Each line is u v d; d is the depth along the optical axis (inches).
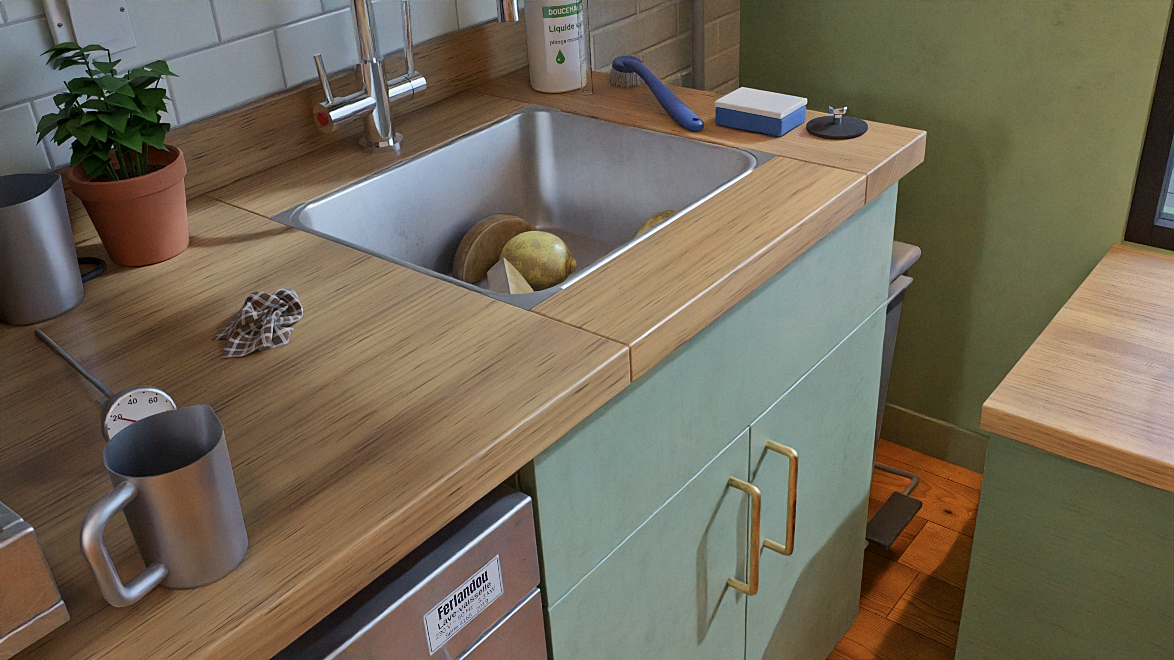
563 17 57.39
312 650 30.22
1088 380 58.35
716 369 43.76
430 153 52.75
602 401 35.49
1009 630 63.23
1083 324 63.37
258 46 50.26
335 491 29.98
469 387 34.20
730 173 51.33
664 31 75.35
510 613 36.59
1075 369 59.34
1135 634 57.99
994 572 62.12
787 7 79.67
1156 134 68.23
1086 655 60.57
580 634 41.01
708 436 44.86
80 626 26.00
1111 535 56.35
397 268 41.81
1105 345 61.27
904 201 80.43
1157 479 52.57
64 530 29.16
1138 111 67.57
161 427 27.32
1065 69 69.24
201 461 25.40
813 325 50.17
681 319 38.06
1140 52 66.07
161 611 26.29
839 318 52.39
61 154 44.42
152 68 41.99
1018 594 61.72
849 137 50.98
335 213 49.00
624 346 35.85
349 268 42.04
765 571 53.89
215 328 38.46
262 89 51.07
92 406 34.45
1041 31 69.17
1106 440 53.73
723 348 43.74
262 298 38.22
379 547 28.81
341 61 54.22
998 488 59.50
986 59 72.13
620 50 72.02
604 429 38.31
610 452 39.06
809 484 55.33
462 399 33.63
